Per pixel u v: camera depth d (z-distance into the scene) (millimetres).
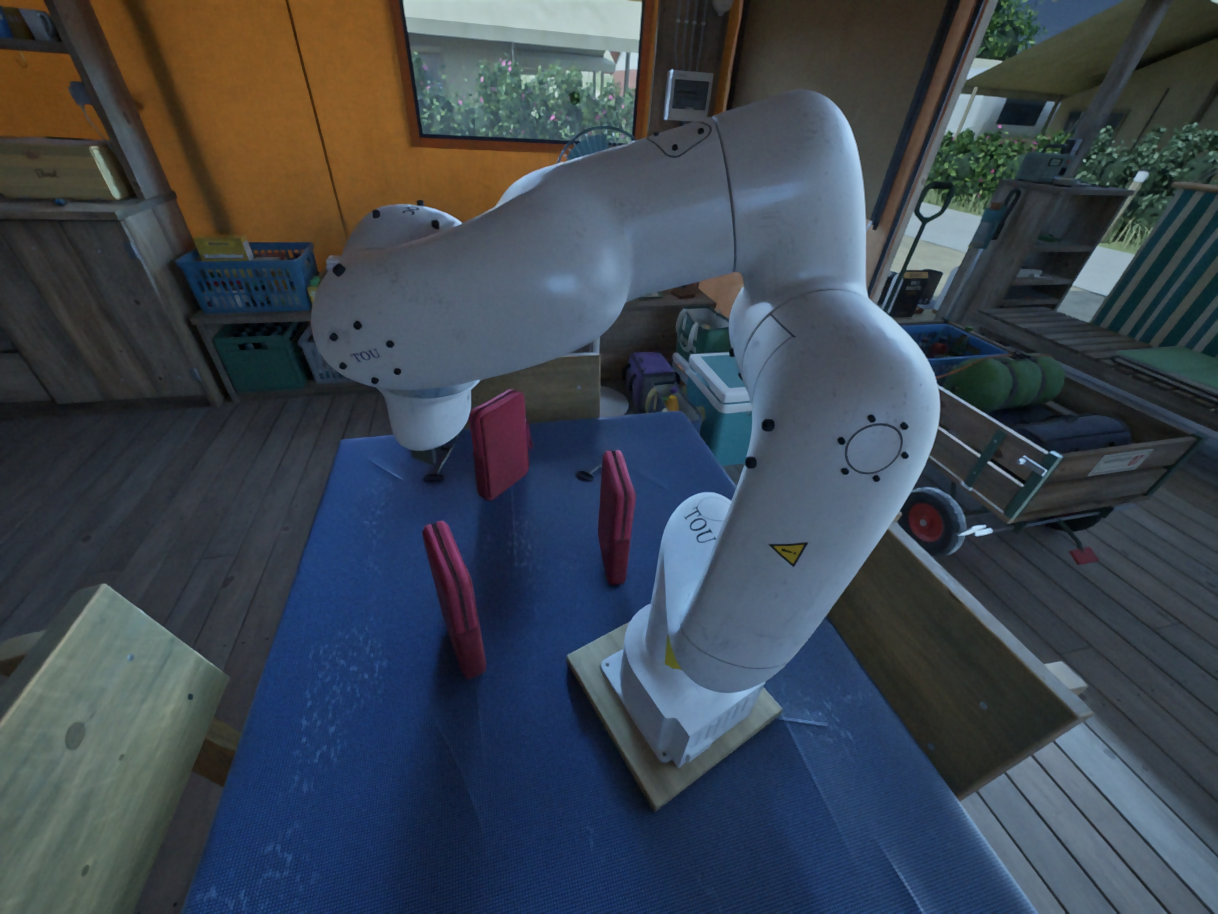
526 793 485
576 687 574
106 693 512
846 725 555
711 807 483
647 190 236
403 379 256
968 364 1798
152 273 2003
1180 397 2366
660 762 501
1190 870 1093
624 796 487
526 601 668
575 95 6007
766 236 244
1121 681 1460
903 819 484
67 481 1913
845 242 250
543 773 500
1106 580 1787
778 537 235
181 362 2204
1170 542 1974
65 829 447
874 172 1661
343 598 655
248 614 1482
